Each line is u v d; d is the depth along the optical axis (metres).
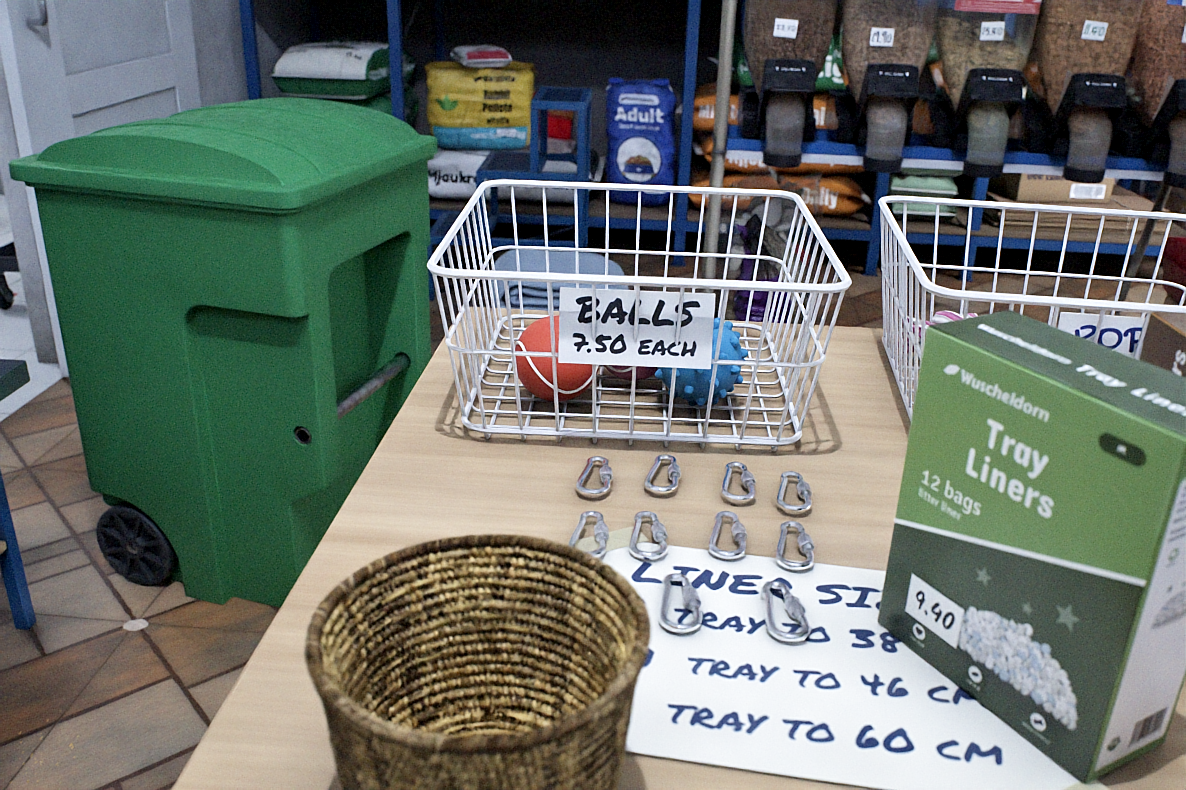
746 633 0.525
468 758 0.330
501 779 0.339
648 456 0.706
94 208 1.580
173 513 1.778
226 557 1.818
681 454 0.711
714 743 0.452
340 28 4.283
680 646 0.514
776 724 0.464
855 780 0.433
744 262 2.422
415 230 1.865
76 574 1.900
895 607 0.521
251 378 1.650
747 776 0.436
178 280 1.583
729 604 0.548
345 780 0.368
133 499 1.795
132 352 1.667
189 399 1.668
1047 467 0.423
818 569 0.581
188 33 3.224
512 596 0.442
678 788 0.429
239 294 1.558
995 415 0.443
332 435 1.688
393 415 2.025
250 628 1.772
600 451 0.711
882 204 0.857
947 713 0.473
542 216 3.586
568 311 0.667
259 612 1.814
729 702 0.477
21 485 2.196
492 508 0.636
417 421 0.746
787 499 0.657
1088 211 0.869
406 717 0.441
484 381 0.800
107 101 2.782
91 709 1.572
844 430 0.754
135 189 1.524
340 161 1.618
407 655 0.436
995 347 0.445
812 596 0.557
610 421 0.756
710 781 0.433
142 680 1.638
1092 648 0.418
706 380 0.736
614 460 0.700
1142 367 0.428
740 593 0.557
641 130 3.764
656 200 3.858
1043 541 0.431
